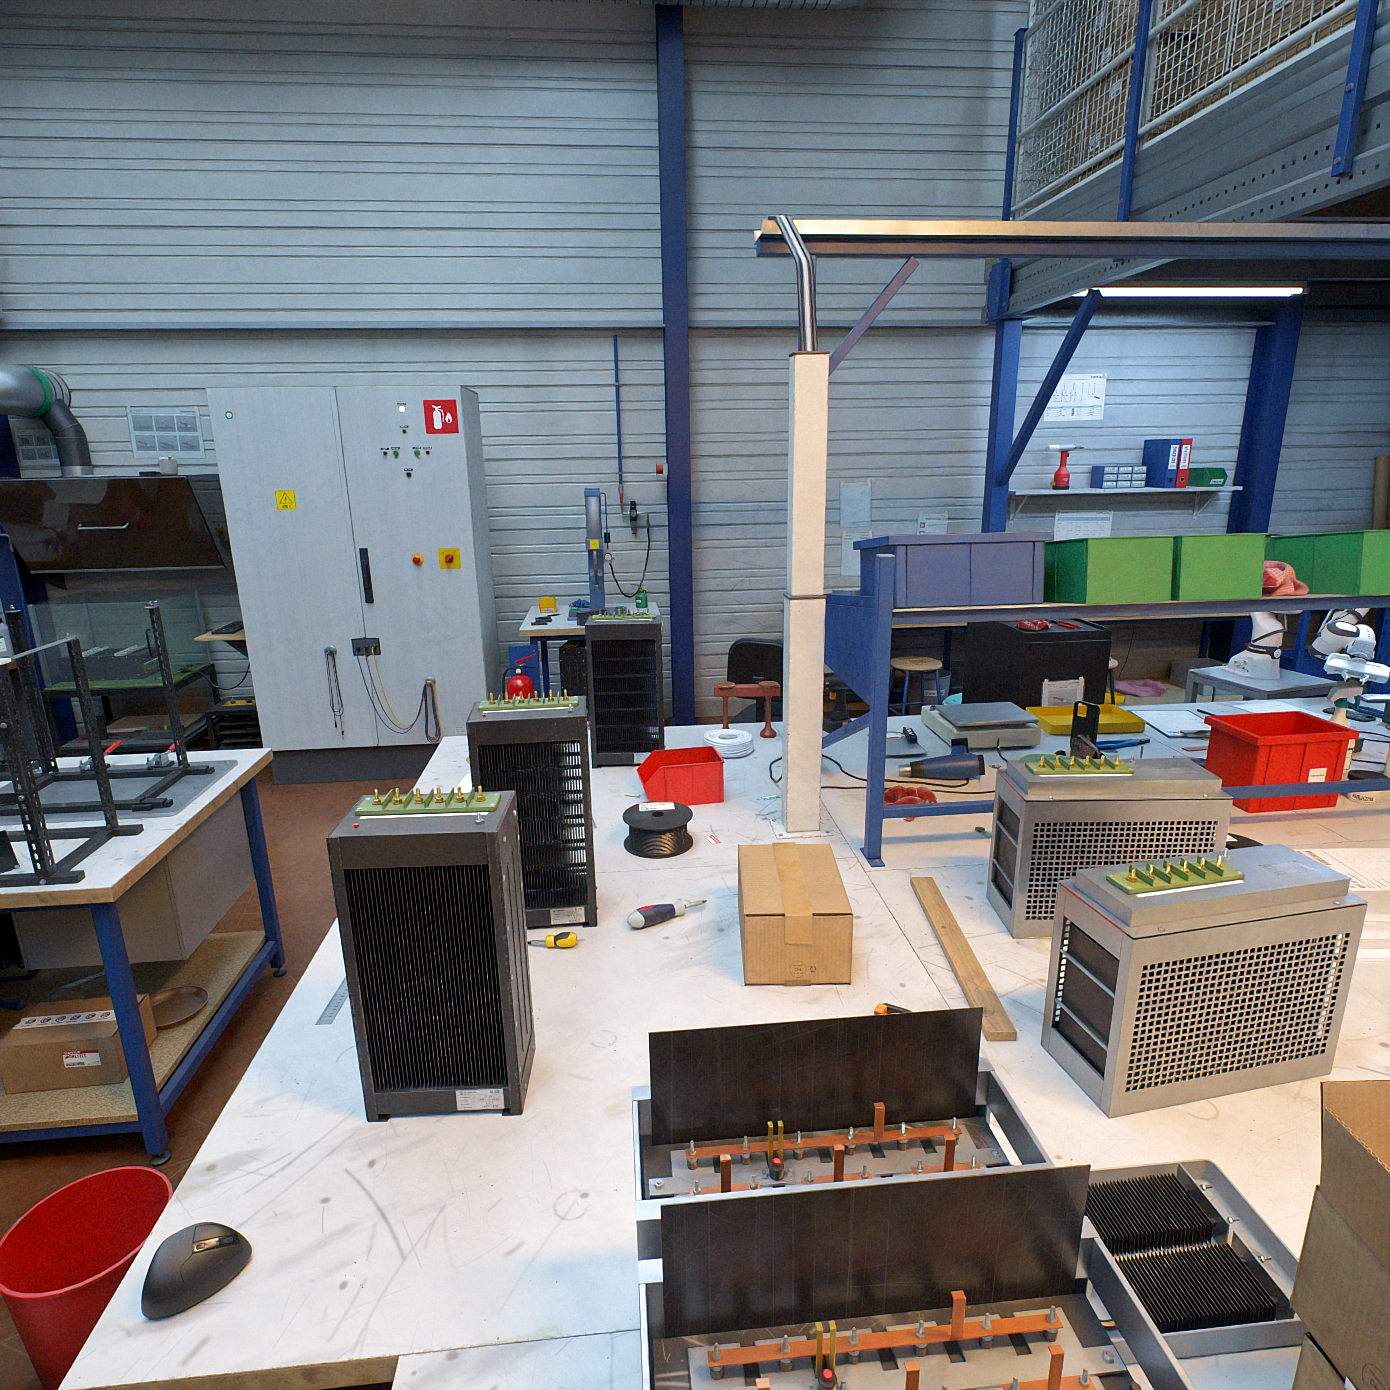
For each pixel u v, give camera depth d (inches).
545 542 224.91
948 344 221.38
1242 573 78.00
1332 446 239.18
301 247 201.58
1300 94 117.77
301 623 185.19
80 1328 63.74
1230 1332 36.45
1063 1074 53.56
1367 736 114.70
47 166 192.26
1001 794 70.67
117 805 95.76
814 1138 35.47
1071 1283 29.42
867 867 80.76
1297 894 49.77
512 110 198.06
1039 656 165.89
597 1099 52.13
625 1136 49.25
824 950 62.07
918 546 78.30
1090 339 224.52
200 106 192.02
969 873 79.28
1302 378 233.22
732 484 225.58
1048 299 186.70
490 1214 44.31
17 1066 90.53
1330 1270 30.50
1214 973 48.73
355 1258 41.99
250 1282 40.85
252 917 139.13
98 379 204.62
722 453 223.21
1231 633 245.10
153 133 192.53
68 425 201.21
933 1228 28.14
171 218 197.24
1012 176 200.00
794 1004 60.82
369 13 190.44
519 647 188.64
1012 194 213.26
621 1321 38.71
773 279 213.16
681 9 188.09
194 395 207.54
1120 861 66.61
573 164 202.33
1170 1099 50.62
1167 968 47.83
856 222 89.31
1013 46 204.51
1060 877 67.02
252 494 177.26
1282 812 91.34
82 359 203.16
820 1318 28.74
